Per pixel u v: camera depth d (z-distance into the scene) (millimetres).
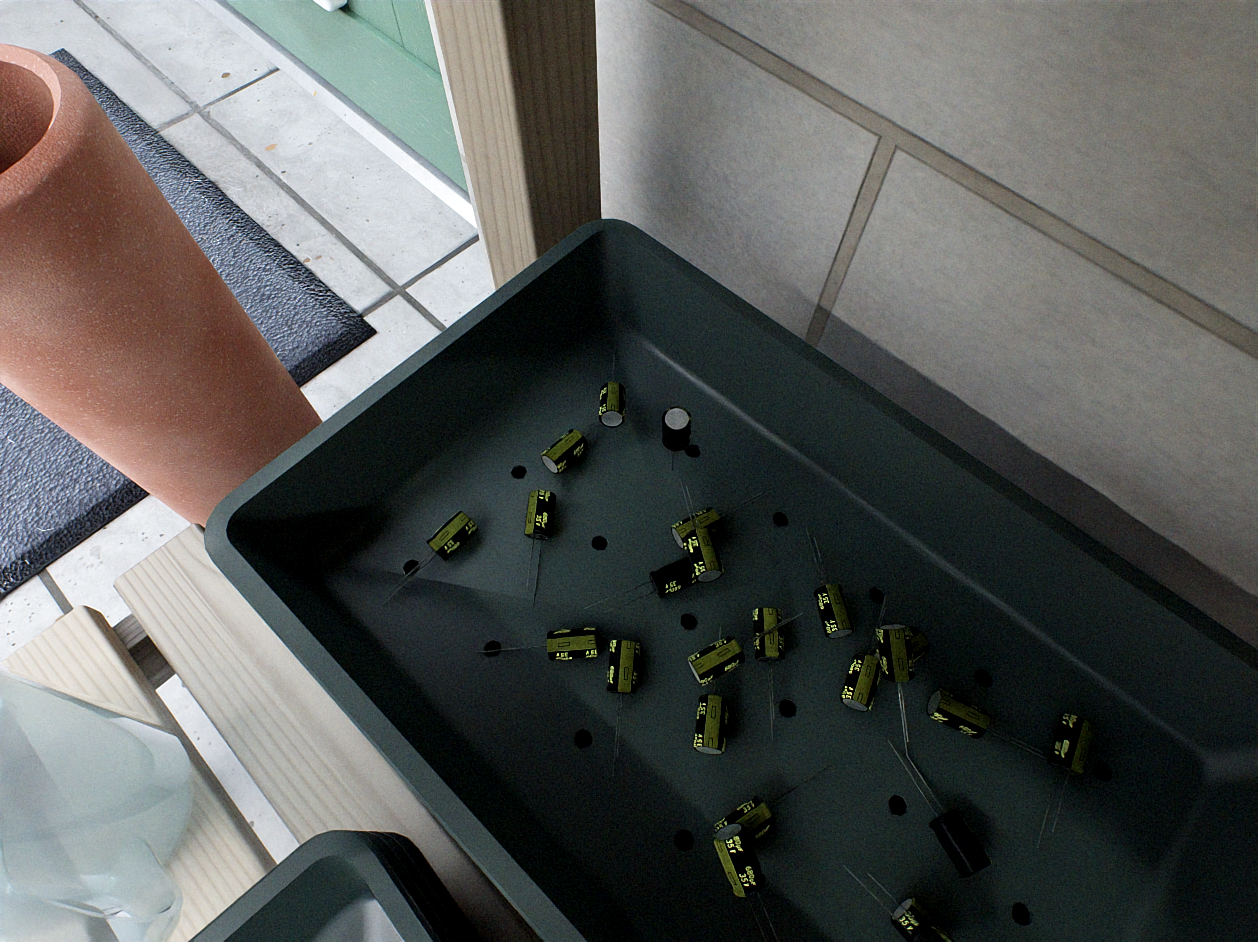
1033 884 273
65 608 676
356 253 882
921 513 323
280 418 500
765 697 303
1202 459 312
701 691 304
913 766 292
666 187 456
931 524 323
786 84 342
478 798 249
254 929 244
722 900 269
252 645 388
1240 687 266
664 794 286
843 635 311
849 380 313
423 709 287
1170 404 306
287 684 379
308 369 792
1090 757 294
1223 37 218
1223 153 237
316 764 361
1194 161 244
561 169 381
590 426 351
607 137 466
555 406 368
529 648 308
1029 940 265
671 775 289
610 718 298
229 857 342
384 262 873
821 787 287
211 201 906
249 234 882
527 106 335
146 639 408
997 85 274
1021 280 319
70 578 687
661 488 347
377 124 968
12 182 295
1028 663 311
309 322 819
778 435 358
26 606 675
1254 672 259
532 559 330
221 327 424
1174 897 264
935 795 287
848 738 296
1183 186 251
